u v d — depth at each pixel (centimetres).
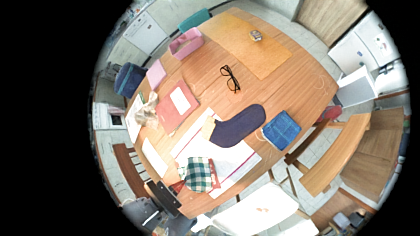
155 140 33.9
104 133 39.7
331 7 57.7
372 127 85.3
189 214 29.8
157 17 68.4
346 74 109.4
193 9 103.0
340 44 84.5
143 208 8.0
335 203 92.9
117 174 35.3
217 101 35.4
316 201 96.0
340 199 93.3
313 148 105.3
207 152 33.4
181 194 31.2
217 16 40.5
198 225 38.5
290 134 32.6
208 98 35.6
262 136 34.0
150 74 36.1
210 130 33.5
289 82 36.1
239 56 37.0
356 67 85.4
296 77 36.3
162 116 34.0
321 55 119.0
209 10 129.6
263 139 33.9
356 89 66.9
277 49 37.4
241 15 40.7
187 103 34.6
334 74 115.7
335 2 45.9
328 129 107.5
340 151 22.4
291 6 96.1
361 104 110.8
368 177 48.9
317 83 36.1
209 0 103.9
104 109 48.2
